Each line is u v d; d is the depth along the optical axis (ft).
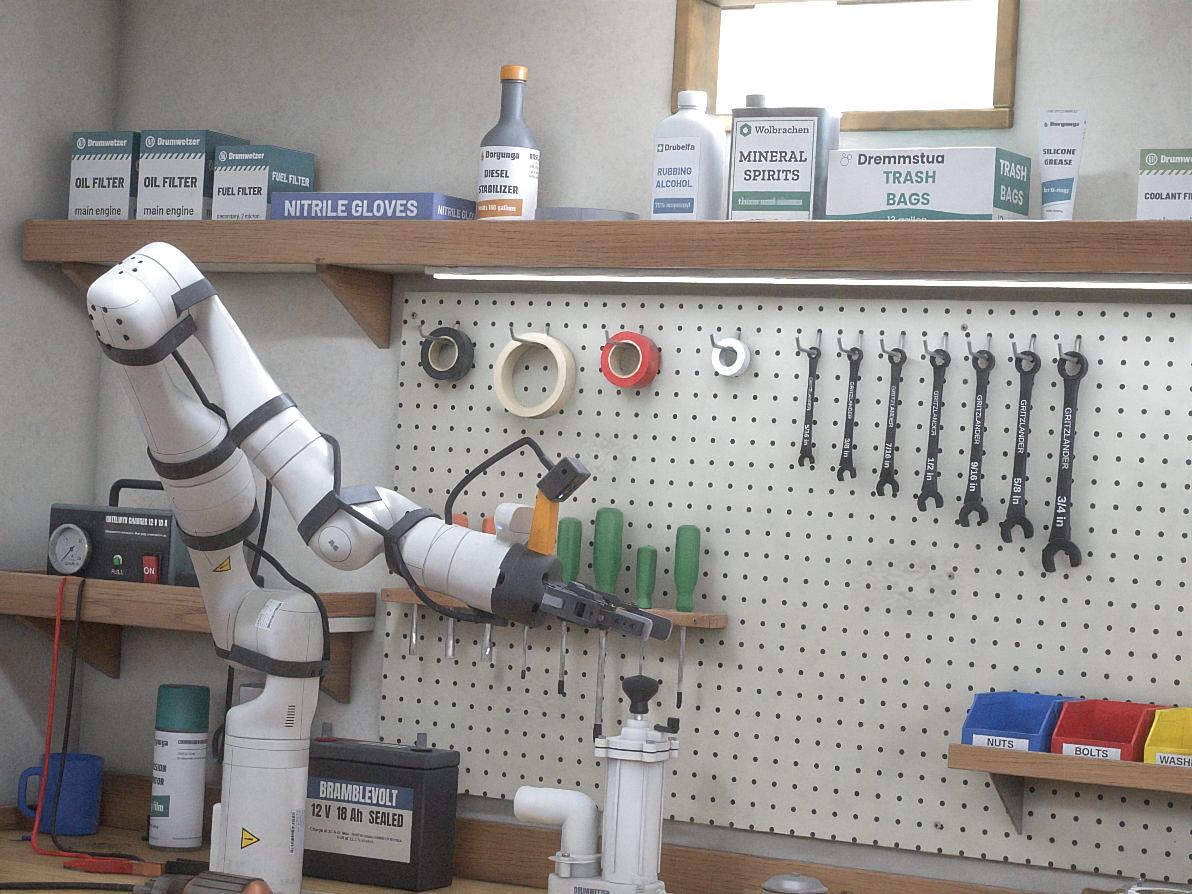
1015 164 9.697
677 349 10.547
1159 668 9.550
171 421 9.357
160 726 11.266
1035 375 9.819
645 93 10.752
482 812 10.997
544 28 10.995
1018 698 9.770
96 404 12.050
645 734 10.045
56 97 11.749
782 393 10.317
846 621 10.149
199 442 9.420
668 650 10.516
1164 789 9.075
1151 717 9.289
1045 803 9.738
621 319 10.676
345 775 10.682
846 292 10.288
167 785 11.236
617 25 10.827
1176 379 9.560
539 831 10.789
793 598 10.261
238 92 11.748
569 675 10.730
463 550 9.054
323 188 11.506
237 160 11.228
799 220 9.735
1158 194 9.283
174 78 11.925
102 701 11.989
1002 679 9.836
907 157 9.735
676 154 10.307
